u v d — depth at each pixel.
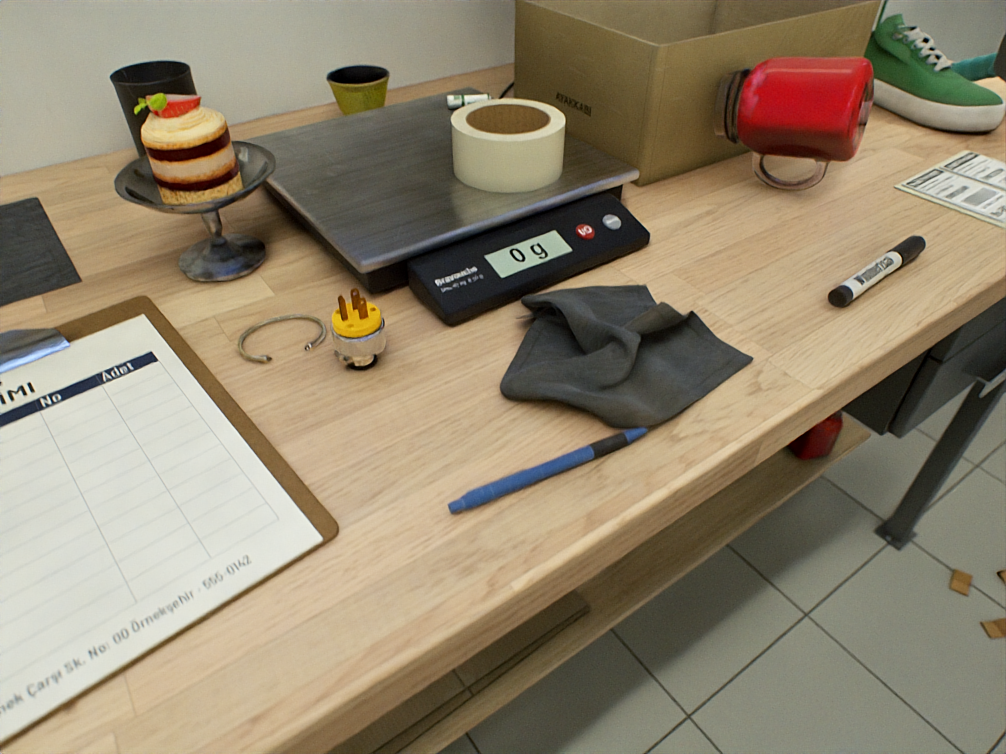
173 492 0.403
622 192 0.709
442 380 0.486
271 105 0.883
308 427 0.451
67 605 0.347
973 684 1.192
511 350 0.511
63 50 0.725
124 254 0.620
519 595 0.362
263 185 0.726
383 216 0.577
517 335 0.525
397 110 0.769
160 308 0.555
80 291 0.574
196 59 0.803
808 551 1.405
